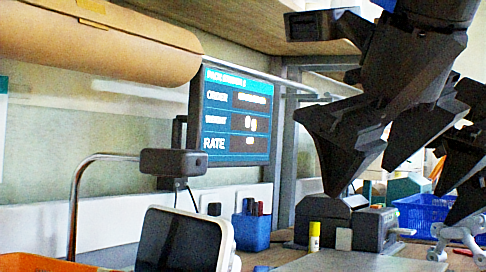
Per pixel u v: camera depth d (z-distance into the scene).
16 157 0.967
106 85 1.167
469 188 0.776
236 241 1.450
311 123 0.357
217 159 1.168
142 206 1.208
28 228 0.933
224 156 1.194
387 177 1.893
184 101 1.427
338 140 0.360
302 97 1.795
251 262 1.304
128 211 1.167
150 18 0.968
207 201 1.430
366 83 0.389
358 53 1.696
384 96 0.405
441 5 0.340
